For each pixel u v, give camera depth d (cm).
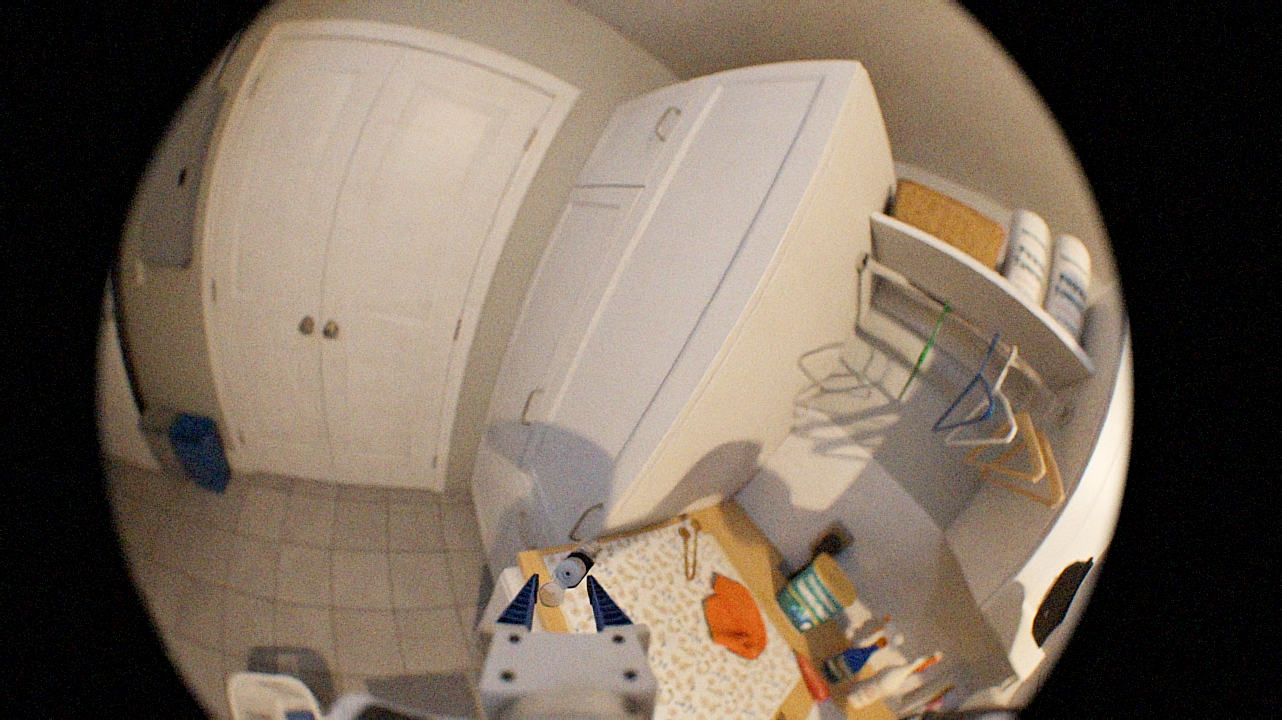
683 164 49.6
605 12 43.4
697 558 63.6
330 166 45.3
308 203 48.0
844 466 67.4
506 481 102.7
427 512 133.7
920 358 24.5
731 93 38.8
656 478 53.3
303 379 77.5
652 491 56.1
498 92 59.1
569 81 65.2
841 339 64.4
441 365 111.7
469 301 101.6
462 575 115.3
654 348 51.5
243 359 54.3
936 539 39.0
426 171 66.6
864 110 21.8
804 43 28.5
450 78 48.0
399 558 103.1
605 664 9.4
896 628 30.1
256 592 37.2
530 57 53.5
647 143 60.7
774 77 29.4
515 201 87.2
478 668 49.1
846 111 21.6
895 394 57.7
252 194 29.1
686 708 28.9
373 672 51.8
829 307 49.9
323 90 24.9
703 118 45.1
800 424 81.0
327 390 86.8
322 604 59.7
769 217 33.9
